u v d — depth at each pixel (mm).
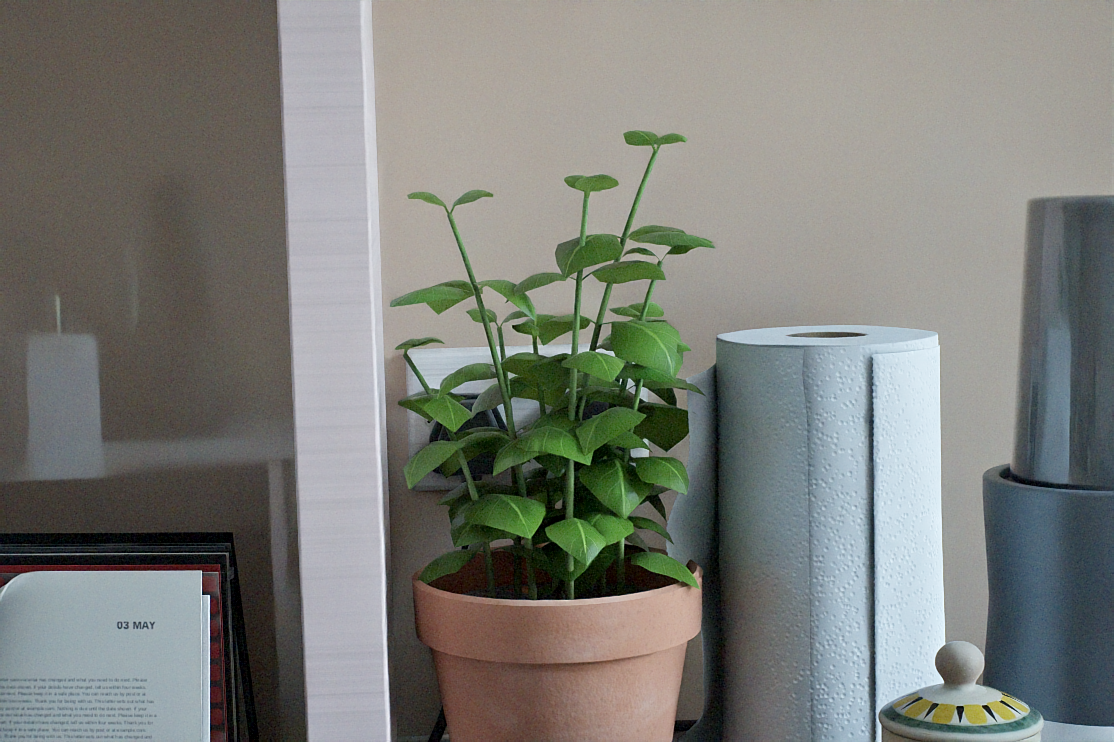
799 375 957
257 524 1080
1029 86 1183
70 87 1048
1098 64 1184
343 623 927
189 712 910
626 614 936
